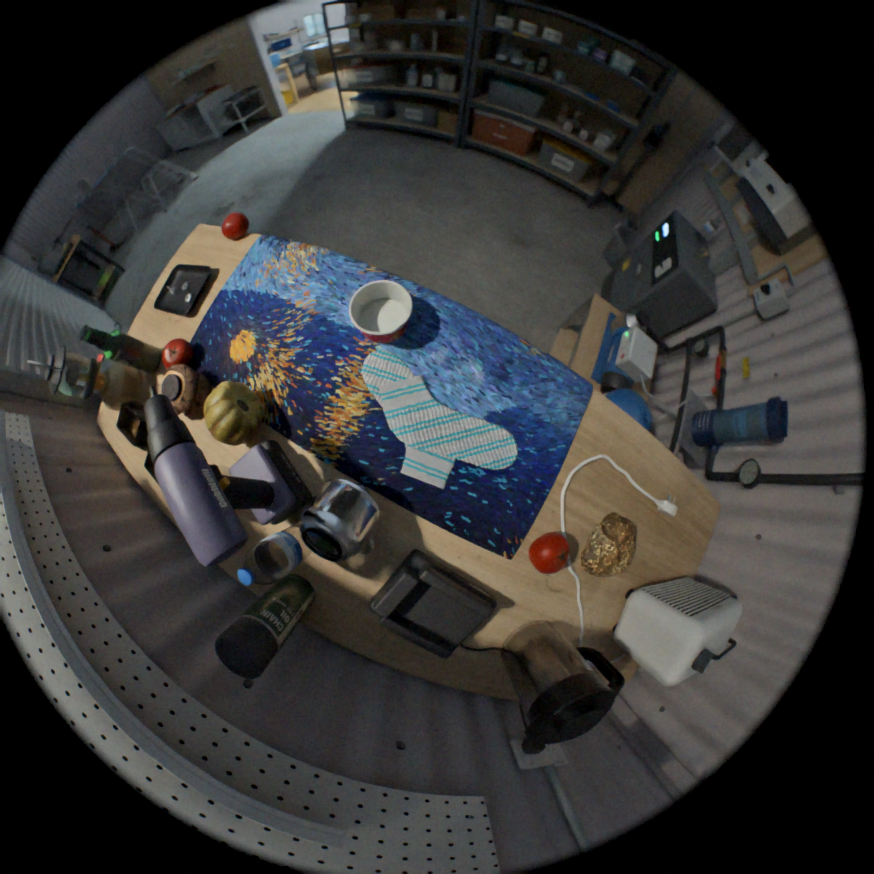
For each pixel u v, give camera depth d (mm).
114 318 1329
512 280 1370
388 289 388
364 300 398
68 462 251
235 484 262
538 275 1375
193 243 442
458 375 415
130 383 383
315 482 405
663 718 195
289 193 1431
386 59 768
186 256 439
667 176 840
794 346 192
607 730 276
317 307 423
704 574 373
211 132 1412
